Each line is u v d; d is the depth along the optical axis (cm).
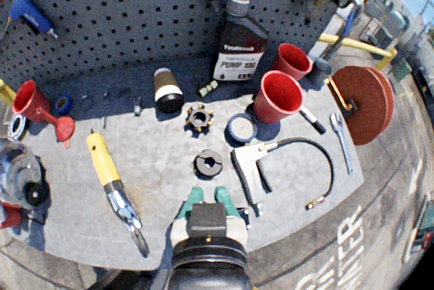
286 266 75.0
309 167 33.2
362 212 89.1
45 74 35.2
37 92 29.1
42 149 30.1
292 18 37.4
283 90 36.7
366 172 110.7
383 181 102.2
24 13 16.3
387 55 79.1
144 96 39.8
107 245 22.5
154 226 26.1
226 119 38.2
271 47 47.7
